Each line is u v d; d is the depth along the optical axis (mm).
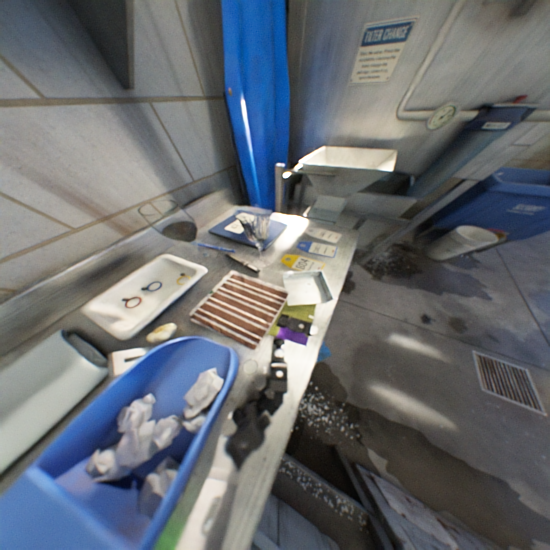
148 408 207
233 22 295
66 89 233
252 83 400
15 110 209
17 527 111
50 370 231
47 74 216
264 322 292
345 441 700
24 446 187
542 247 1529
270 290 341
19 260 274
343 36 436
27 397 207
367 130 590
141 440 181
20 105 211
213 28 344
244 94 405
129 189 357
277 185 522
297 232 494
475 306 1126
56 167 259
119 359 201
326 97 555
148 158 359
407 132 554
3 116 205
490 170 558
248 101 425
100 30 217
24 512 115
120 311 314
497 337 981
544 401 775
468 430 715
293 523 401
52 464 144
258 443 130
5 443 183
